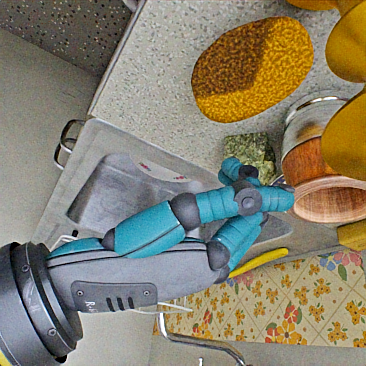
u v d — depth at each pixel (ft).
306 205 0.874
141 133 1.134
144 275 0.432
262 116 0.968
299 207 0.852
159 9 0.707
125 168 2.461
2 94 3.614
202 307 2.830
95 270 0.432
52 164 3.628
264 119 0.979
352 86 0.816
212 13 0.697
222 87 0.783
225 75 0.756
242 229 0.475
